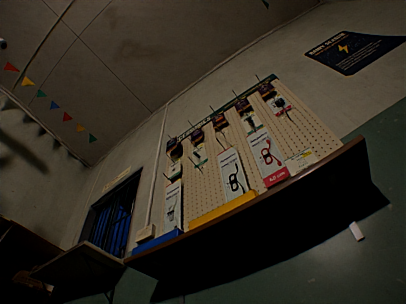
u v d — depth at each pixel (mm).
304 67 1149
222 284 639
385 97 658
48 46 1812
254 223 588
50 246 1485
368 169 499
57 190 2137
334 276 449
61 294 1206
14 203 1613
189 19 1841
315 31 1372
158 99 2333
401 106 594
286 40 1570
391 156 528
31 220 1686
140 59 2048
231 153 978
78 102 2252
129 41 1920
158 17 1803
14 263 1382
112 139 2592
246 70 1629
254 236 630
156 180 1367
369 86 742
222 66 2062
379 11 1025
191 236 607
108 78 2131
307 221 605
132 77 2156
